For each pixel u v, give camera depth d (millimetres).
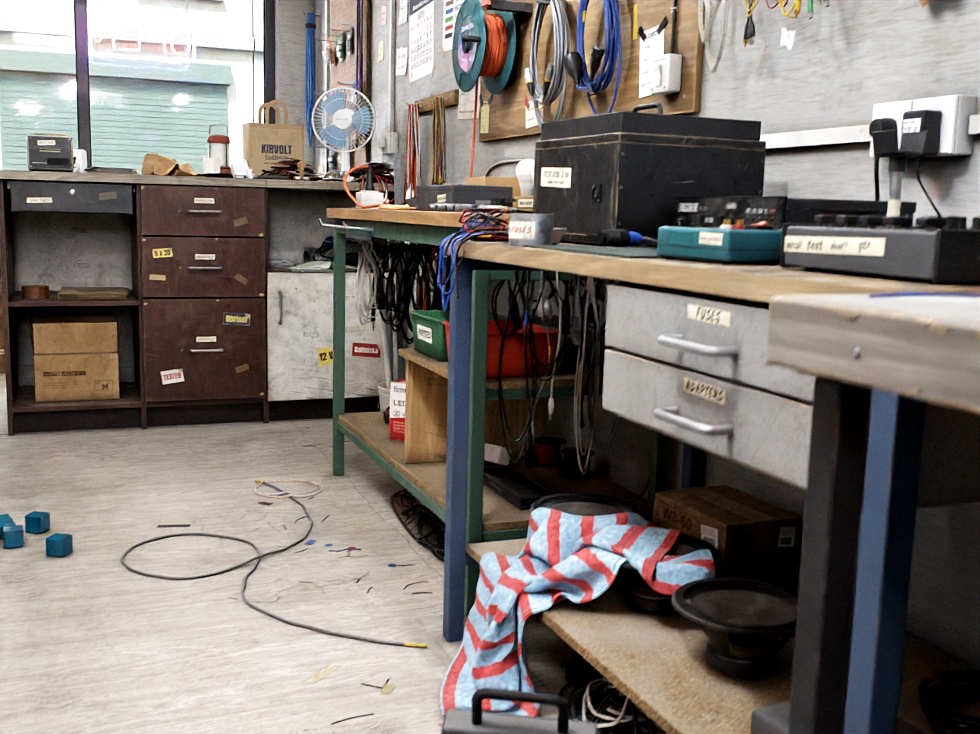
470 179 3051
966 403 605
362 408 4292
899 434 918
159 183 3815
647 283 1281
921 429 927
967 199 1564
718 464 2198
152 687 1853
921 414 924
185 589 2326
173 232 3859
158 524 2788
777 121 1979
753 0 1900
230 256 3948
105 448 3623
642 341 1305
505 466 2591
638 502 2395
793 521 1879
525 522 2236
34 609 2190
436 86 3820
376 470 3421
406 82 4160
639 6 2410
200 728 1713
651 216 1764
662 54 2319
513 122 3118
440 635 2112
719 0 2071
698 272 1175
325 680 1898
